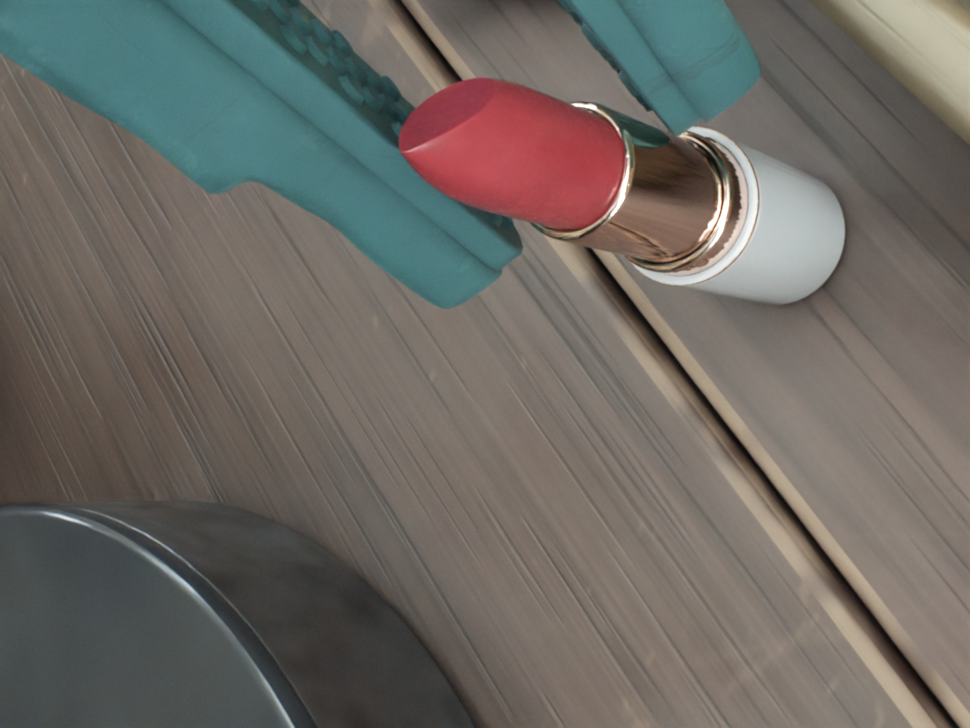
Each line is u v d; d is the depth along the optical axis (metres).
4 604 0.208
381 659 0.190
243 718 0.174
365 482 0.211
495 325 0.198
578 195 0.123
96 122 0.258
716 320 0.176
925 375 0.159
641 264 0.147
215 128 0.107
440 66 0.209
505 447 0.195
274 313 0.225
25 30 0.094
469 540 0.198
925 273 0.159
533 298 0.194
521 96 0.116
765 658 0.169
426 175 0.113
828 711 0.163
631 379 0.183
